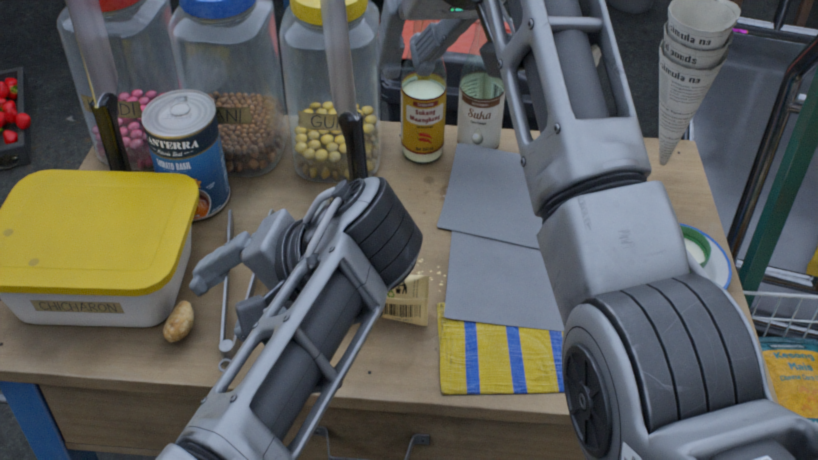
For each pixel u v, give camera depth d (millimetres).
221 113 916
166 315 802
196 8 851
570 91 440
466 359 777
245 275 859
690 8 899
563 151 422
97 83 823
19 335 792
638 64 2642
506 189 958
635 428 351
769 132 1261
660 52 898
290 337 488
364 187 569
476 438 803
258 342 519
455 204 948
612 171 417
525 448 807
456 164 962
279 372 490
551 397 751
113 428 841
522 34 451
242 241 652
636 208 408
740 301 846
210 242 895
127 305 767
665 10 2921
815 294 1423
